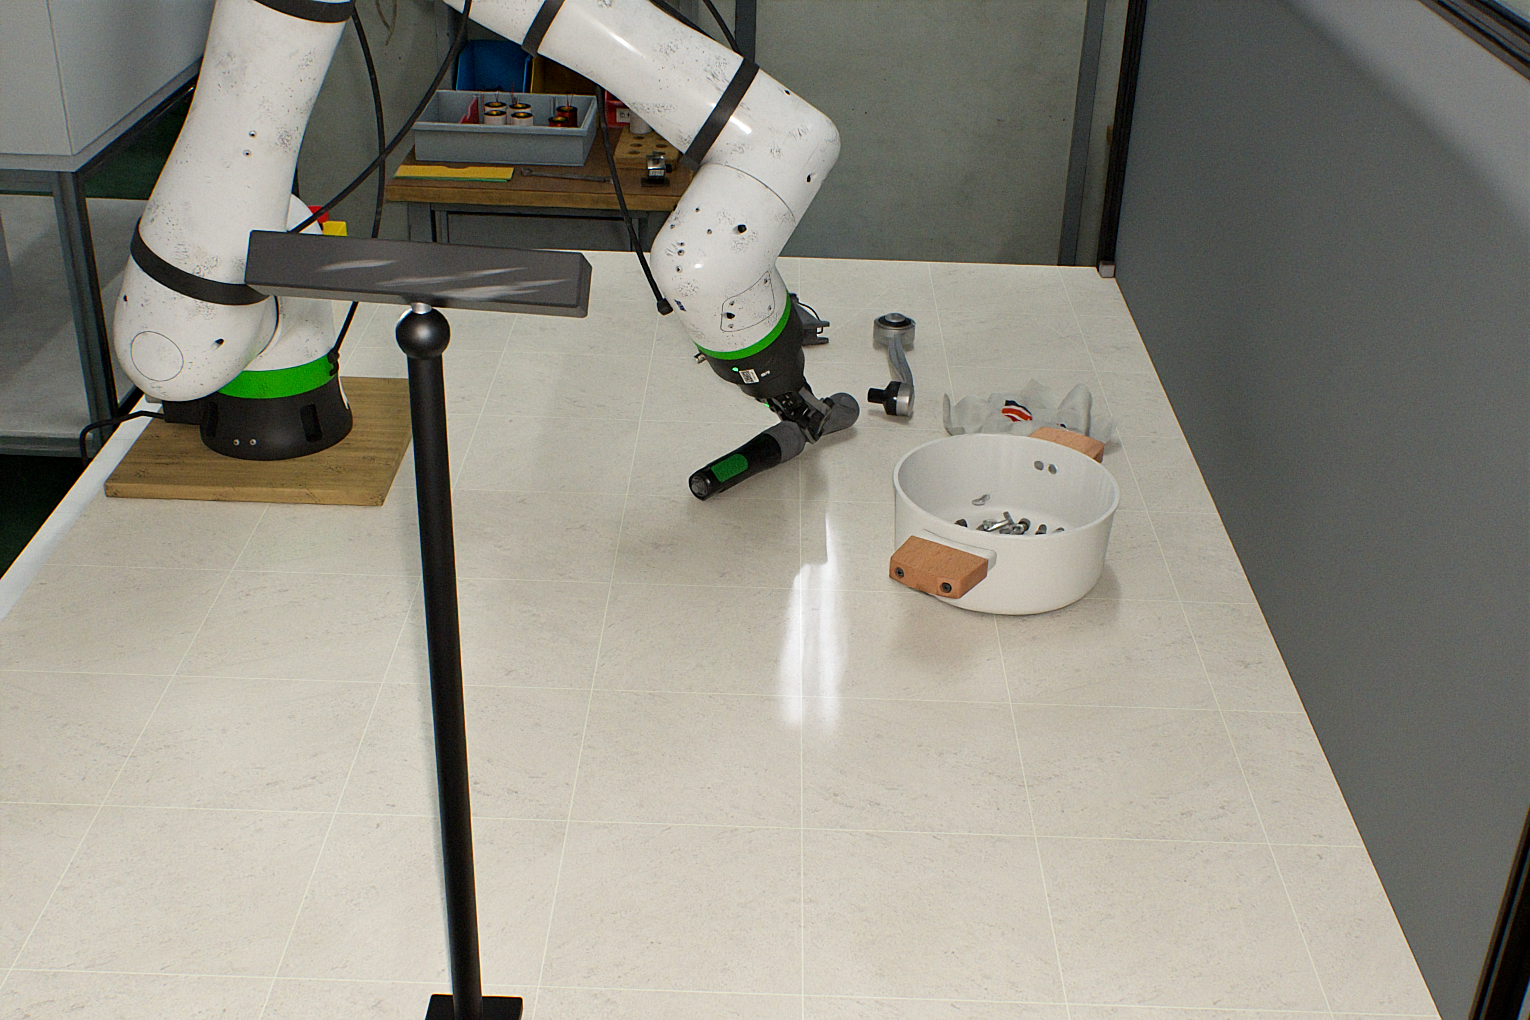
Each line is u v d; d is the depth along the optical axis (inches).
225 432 71.27
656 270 62.87
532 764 55.11
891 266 94.67
